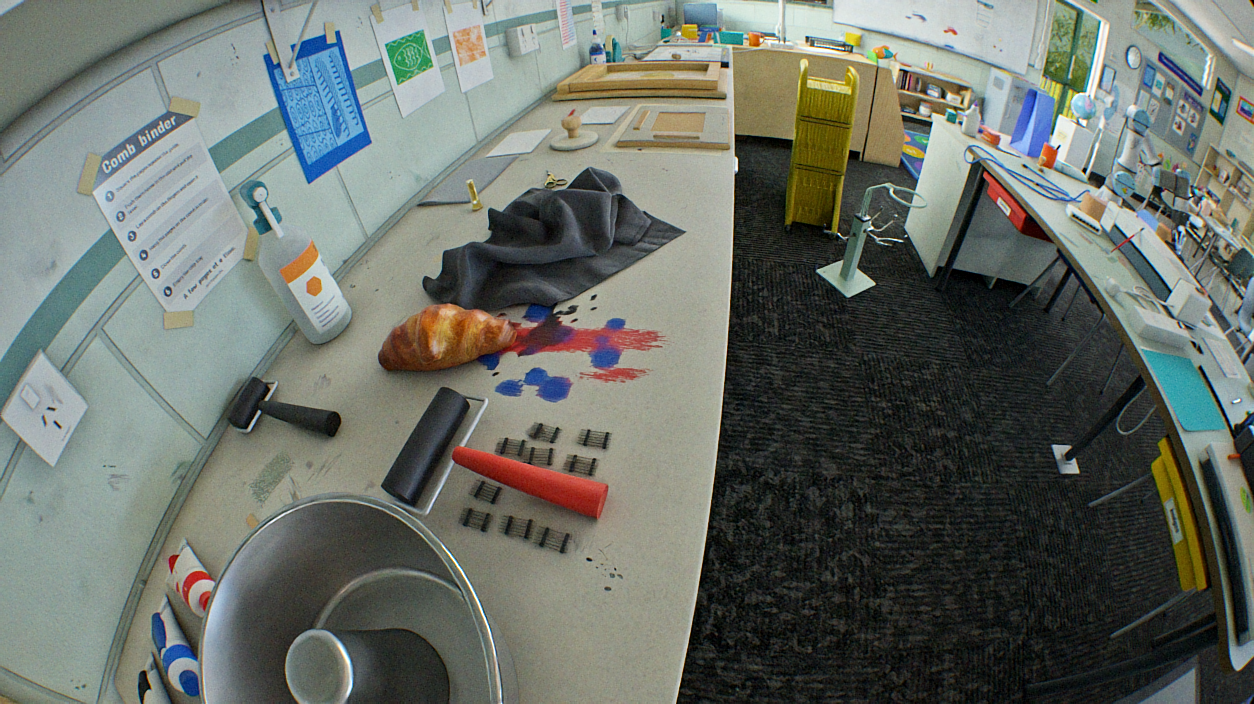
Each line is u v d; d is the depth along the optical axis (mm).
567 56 1227
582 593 253
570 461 322
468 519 293
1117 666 273
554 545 275
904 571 856
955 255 1408
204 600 196
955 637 697
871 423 1177
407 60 575
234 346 380
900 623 766
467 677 210
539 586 257
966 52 2688
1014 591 719
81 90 108
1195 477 227
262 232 345
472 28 719
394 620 234
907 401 1211
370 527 227
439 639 227
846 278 1628
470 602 169
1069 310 1400
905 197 2165
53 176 111
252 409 362
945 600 772
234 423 348
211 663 129
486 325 398
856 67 2079
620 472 314
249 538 187
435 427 319
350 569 248
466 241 570
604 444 329
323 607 235
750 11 3207
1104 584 599
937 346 1353
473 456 302
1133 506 707
